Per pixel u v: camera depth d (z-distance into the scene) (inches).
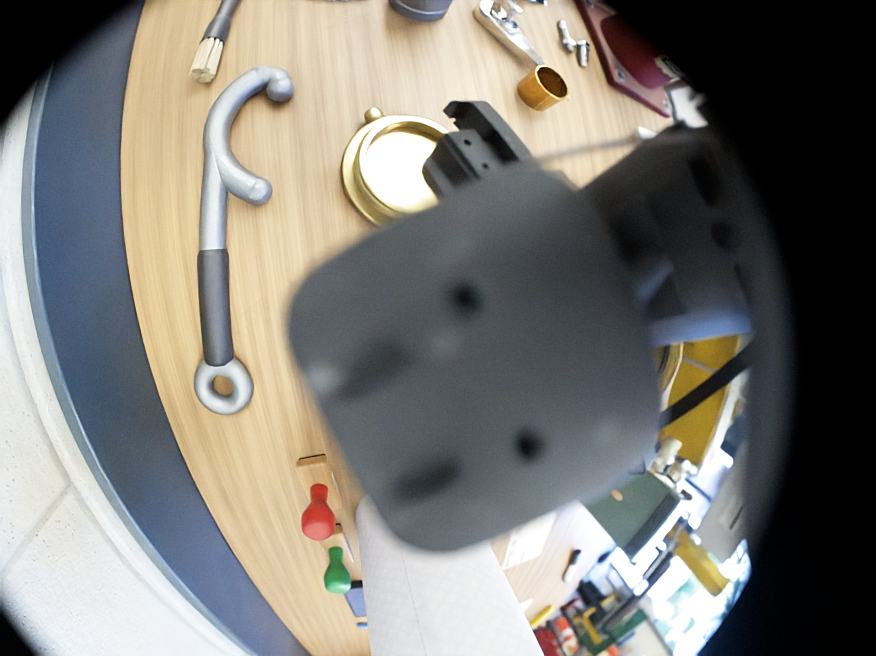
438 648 4.88
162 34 4.47
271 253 8.23
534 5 4.77
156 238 7.54
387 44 5.96
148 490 7.67
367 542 9.50
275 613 15.07
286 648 14.48
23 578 2.40
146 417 8.42
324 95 6.61
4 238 3.06
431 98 6.86
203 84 5.85
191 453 10.24
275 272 8.43
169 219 7.41
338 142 7.25
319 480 10.26
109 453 6.26
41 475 4.09
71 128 3.71
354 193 7.25
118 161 6.28
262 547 12.35
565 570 17.57
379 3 5.13
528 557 15.25
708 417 29.38
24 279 3.95
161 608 6.76
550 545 15.32
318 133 7.08
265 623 13.10
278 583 13.59
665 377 8.81
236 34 5.18
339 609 15.15
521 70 6.35
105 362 6.64
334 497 10.61
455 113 3.42
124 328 7.65
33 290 4.03
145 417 8.36
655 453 3.30
